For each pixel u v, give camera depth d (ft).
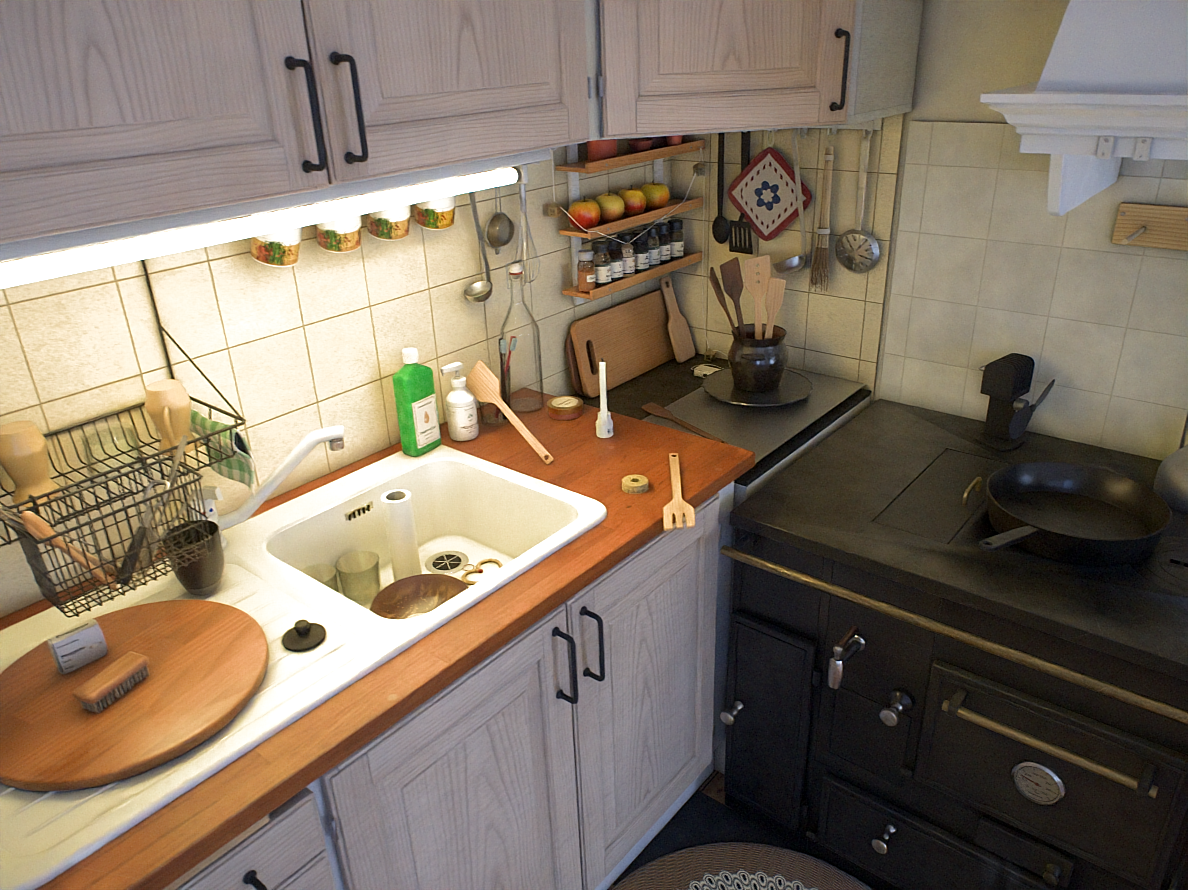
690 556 5.666
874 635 5.411
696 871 6.314
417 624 4.183
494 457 5.883
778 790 6.333
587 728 5.167
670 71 5.304
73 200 3.219
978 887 5.489
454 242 6.099
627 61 5.229
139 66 3.283
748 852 6.443
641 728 5.699
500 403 6.005
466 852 4.542
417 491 5.800
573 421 6.379
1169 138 3.796
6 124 3.006
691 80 5.363
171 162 3.453
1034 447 6.379
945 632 4.732
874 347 7.199
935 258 6.636
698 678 6.193
